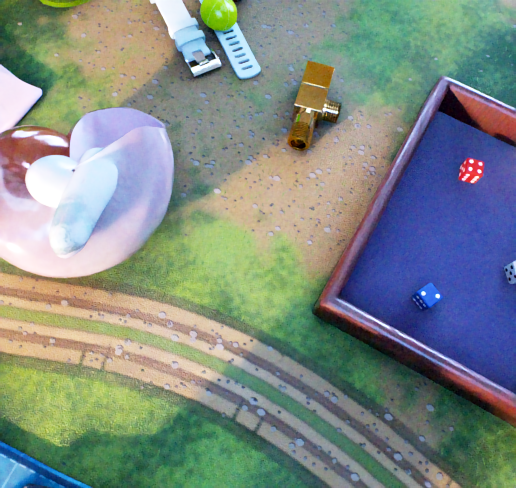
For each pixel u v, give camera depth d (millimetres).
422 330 365
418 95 455
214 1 434
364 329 335
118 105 434
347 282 376
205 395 349
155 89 442
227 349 362
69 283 374
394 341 330
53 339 358
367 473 337
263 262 388
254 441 340
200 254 388
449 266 385
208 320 369
